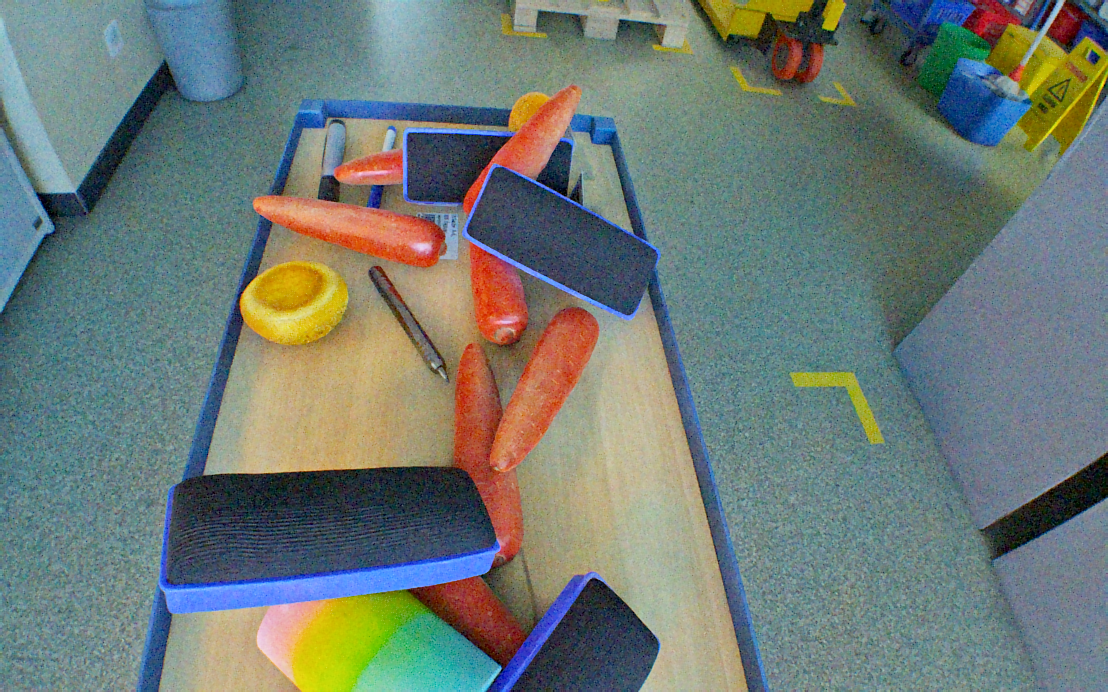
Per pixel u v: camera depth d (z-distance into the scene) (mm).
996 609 1197
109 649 912
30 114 1249
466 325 447
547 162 479
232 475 252
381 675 240
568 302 477
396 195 526
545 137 468
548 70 2328
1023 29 2743
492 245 421
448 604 296
